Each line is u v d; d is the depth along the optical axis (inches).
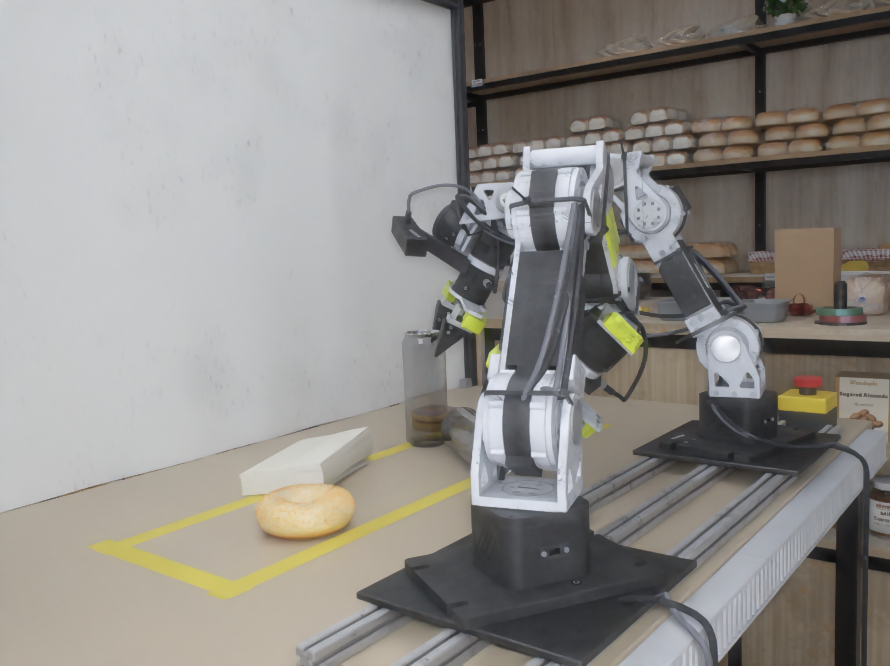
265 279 52.10
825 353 59.62
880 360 63.58
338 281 57.18
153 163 45.59
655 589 25.69
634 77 154.60
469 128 177.91
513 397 25.74
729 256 137.85
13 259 39.91
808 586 62.36
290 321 54.00
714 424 42.25
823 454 43.57
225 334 49.94
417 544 33.26
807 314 66.31
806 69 136.80
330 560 31.95
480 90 167.45
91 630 26.82
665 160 141.21
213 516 37.82
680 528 33.82
